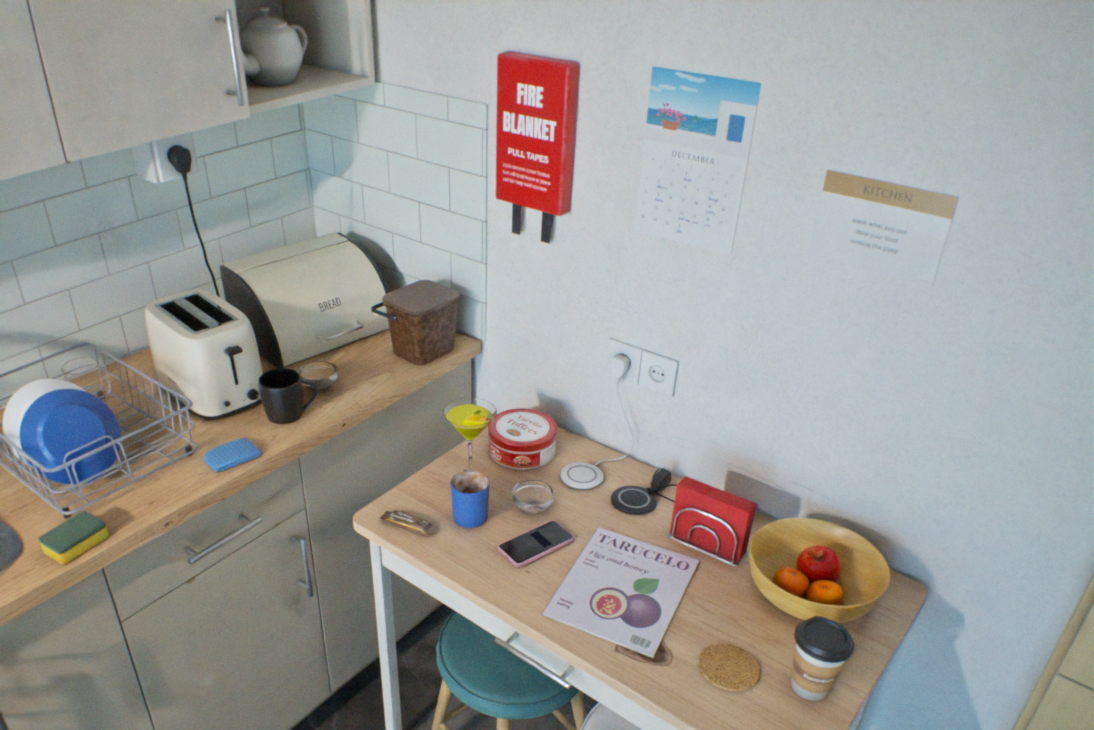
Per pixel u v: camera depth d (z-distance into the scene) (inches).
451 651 76.25
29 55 56.01
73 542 59.32
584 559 67.88
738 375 69.11
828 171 57.95
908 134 53.92
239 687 78.34
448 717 85.05
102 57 59.66
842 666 55.27
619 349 75.17
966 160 52.43
